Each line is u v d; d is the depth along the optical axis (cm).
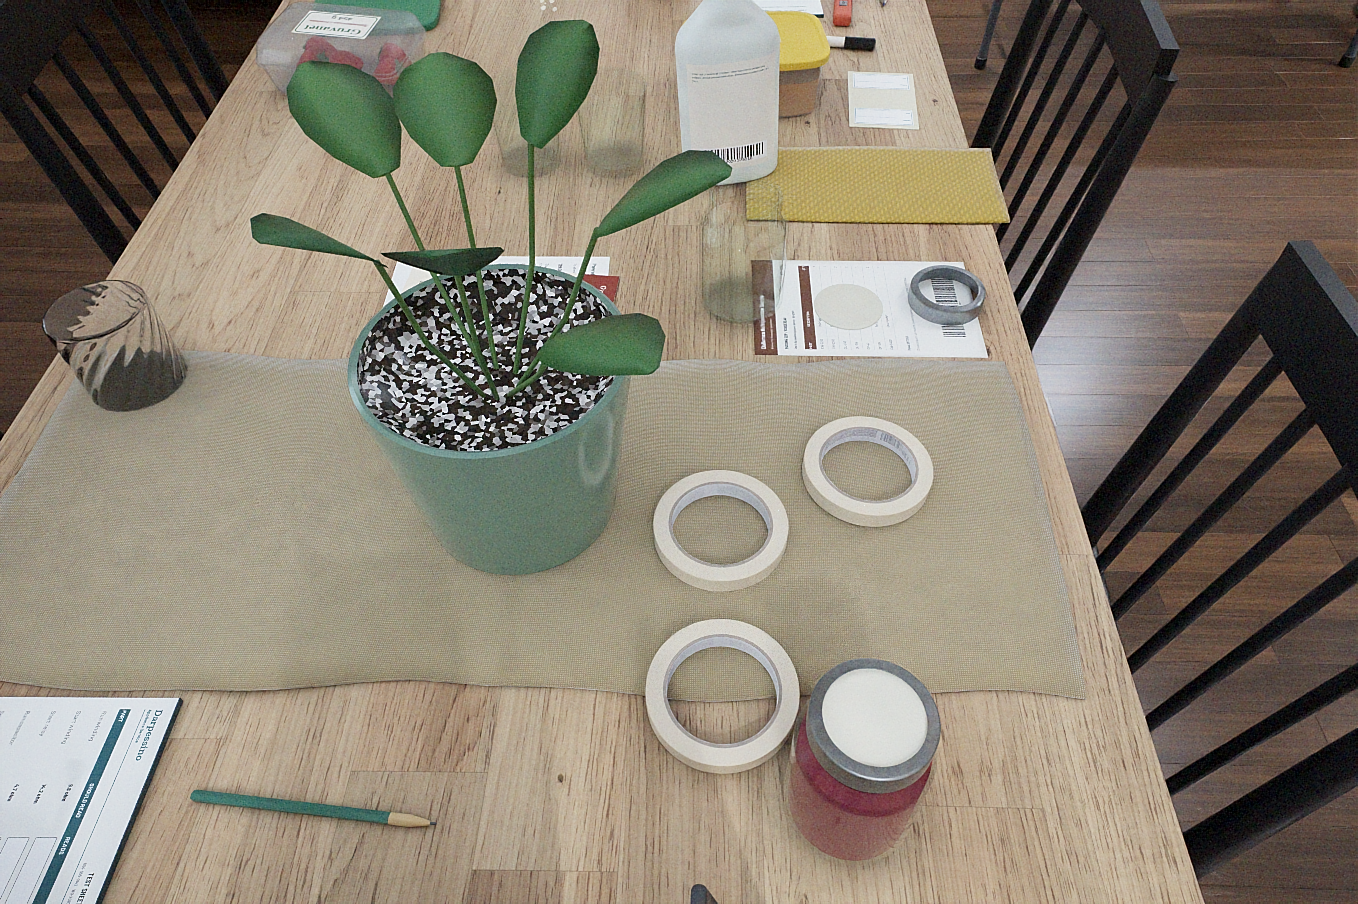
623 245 99.9
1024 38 136.1
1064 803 62.2
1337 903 129.2
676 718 65.9
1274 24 287.8
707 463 80.4
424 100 59.9
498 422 65.1
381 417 64.0
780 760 64.0
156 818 61.7
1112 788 62.9
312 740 65.0
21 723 65.3
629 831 61.0
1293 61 273.6
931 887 58.9
